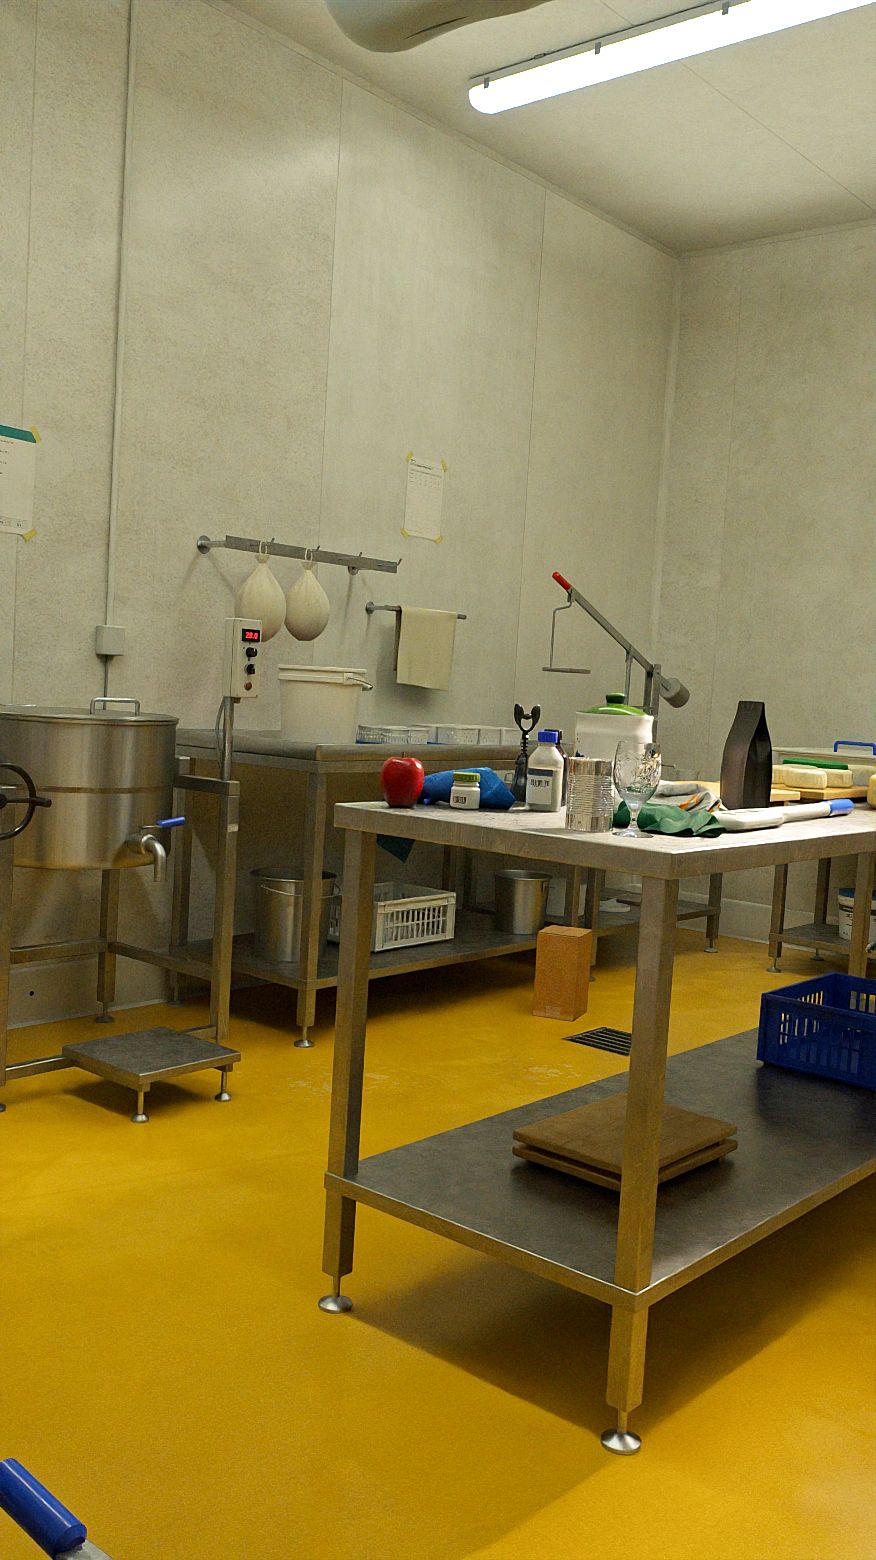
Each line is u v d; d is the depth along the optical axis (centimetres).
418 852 535.5
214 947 376.1
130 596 419.4
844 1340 233.0
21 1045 381.3
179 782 384.8
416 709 526.8
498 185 535.6
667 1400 209.6
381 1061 386.7
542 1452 193.3
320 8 425.6
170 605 431.4
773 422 610.3
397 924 447.3
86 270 396.9
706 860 193.2
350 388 483.6
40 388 388.9
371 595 501.6
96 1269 243.2
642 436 631.1
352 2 336.4
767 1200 231.3
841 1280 257.3
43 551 394.5
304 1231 265.2
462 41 441.8
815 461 597.6
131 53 399.8
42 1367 208.4
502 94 460.3
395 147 489.8
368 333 487.9
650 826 209.3
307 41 448.3
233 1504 176.9
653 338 630.6
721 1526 178.4
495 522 553.6
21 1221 262.0
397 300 497.8
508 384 551.8
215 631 446.5
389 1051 397.7
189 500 433.4
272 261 450.6
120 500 413.3
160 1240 257.1
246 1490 180.1
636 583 638.7
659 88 467.5
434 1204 220.7
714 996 497.5
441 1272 250.4
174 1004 434.7
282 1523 173.6
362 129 476.4
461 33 436.5
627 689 573.8
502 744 466.9
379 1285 243.5
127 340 410.0
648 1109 190.5
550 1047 412.8
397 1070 378.7
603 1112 255.2
